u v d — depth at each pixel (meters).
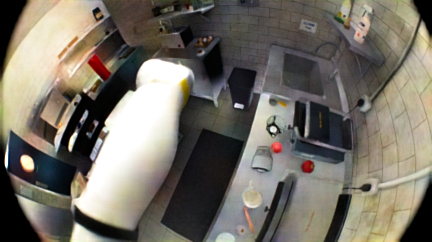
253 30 1.111
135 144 0.077
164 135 0.100
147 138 0.086
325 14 0.576
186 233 1.024
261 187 0.549
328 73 0.869
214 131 1.722
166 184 1.401
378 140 0.273
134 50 1.665
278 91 0.838
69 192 0.910
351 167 0.422
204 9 0.884
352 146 0.401
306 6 0.668
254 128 0.726
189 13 0.906
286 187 0.445
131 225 0.052
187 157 1.575
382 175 0.175
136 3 1.096
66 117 1.069
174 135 0.115
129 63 1.623
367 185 0.221
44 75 0.524
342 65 0.730
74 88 1.163
